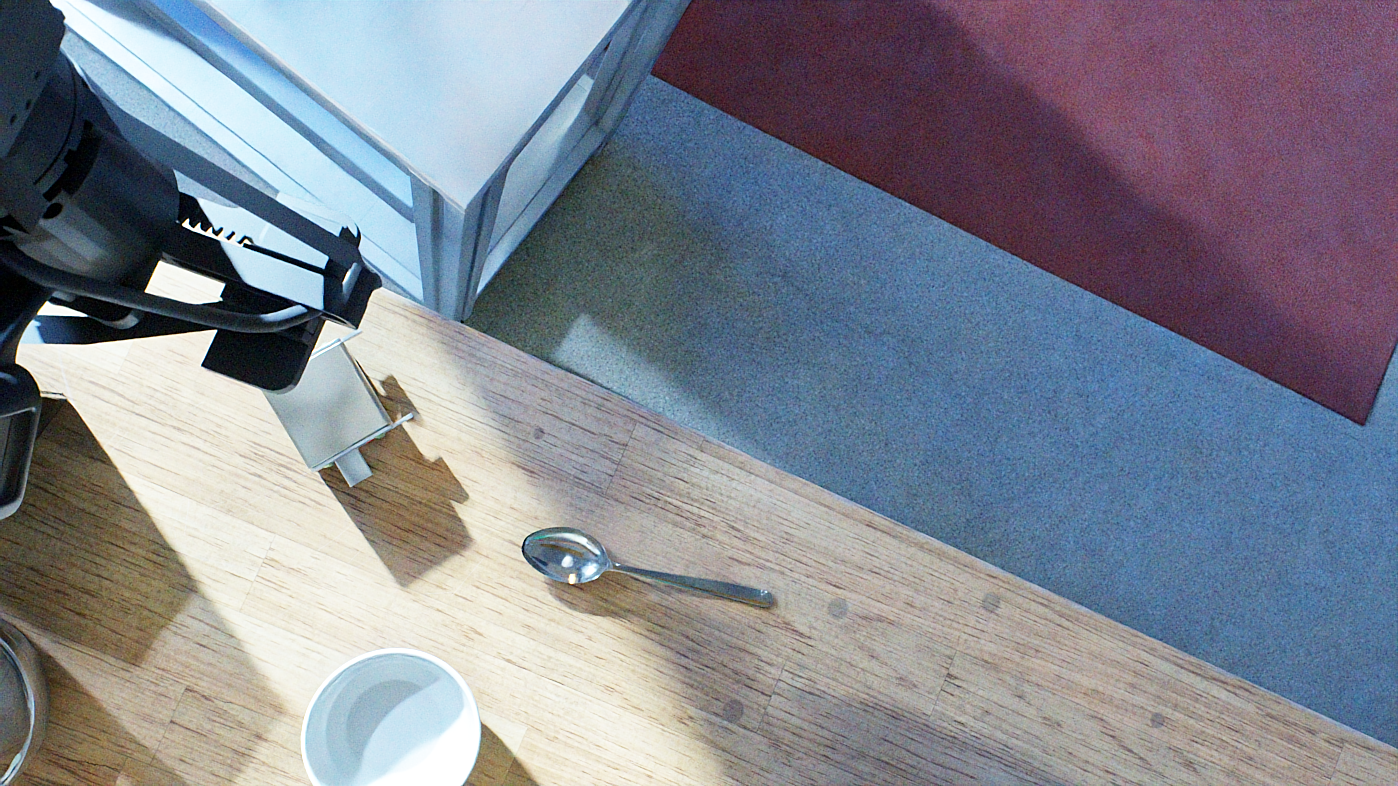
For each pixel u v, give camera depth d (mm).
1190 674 740
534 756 671
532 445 674
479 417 669
